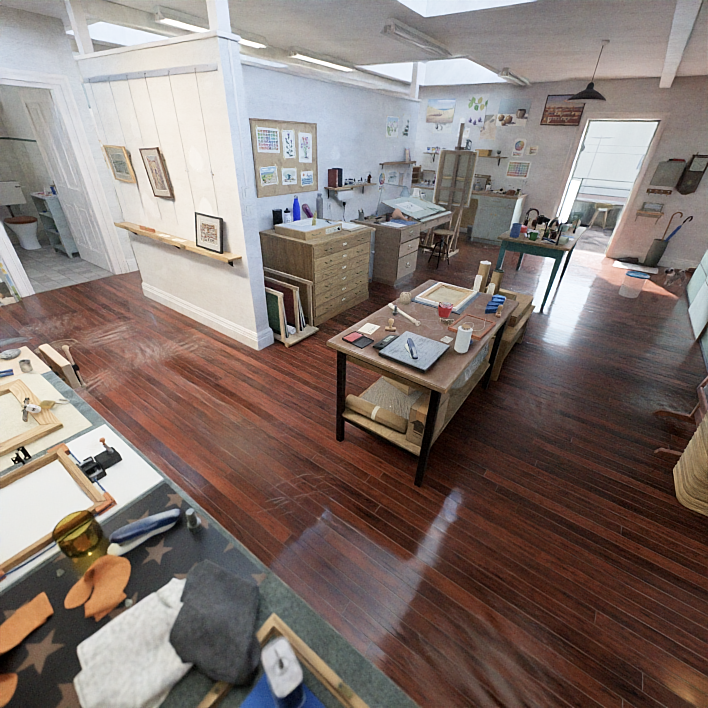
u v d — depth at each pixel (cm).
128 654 63.3
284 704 56.2
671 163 540.9
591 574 164.2
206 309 352.5
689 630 146.4
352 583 157.2
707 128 515.8
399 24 323.6
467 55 439.4
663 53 394.7
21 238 551.6
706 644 142.4
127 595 74.3
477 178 722.3
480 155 683.3
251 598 72.4
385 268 471.8
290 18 328.8
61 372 149.1
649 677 132.9
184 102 249.6
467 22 319.6
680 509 195.7
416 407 187.8
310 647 68.0
